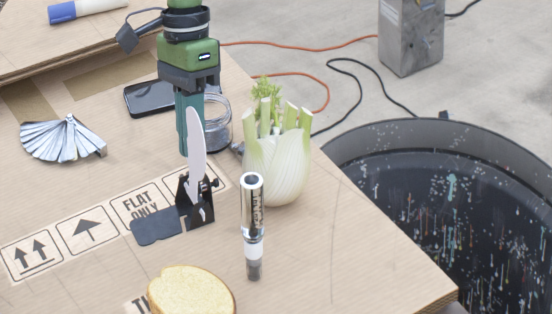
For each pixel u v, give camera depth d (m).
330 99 3.502
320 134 3.366
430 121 2.214
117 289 1.459
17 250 1.538
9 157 1.708
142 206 1.586
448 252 2.264
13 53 1.830
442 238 2.260
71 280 1.481
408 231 2.273
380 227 1.502
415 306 1.380
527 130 3.285
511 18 3.767
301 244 1.493
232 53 3.764
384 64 3.625
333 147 2.194
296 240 1.500
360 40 3.750
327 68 3.639
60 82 1.857
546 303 2.077
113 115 1.768
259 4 3.998
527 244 2.118
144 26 1.528
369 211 1.530
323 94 3.527
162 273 1.432
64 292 1.465
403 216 2.263
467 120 3.350
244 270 1.464
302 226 1.521
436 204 2.241
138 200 1.597
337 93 3.524
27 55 1.821
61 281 1.482
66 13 1.882
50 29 1.880
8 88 1.857
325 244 1.488
